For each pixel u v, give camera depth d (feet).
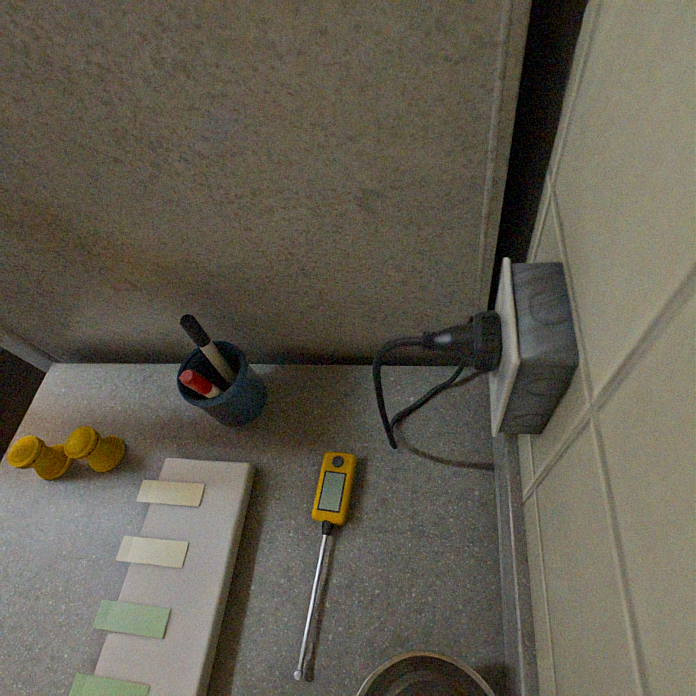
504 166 1.003
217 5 0.779
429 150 0.988
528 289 0.788
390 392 1.723
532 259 1.086
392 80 0.861
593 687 0.640
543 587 0.966
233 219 1.244
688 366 0.389
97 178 1.162
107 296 1.677
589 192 0.655
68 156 1.108
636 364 0.494
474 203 1.105
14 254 1.500
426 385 1.711
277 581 1.442
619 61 0.542
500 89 0.852
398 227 1.205
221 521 1.496
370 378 1.771
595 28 0.629
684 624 0.396
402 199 1.118
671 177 0.417
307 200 1.154
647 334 0.467
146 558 1.471
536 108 1.165
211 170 1.100
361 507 1.516
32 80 0.939
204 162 1.081
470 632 1.279
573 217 0.737
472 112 0.901
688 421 0.389
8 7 0.817
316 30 0.797
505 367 0.797
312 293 1.520
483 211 1.123
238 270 1.449
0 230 1.394
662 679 0.436
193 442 1.764
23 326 1.974
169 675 1.288
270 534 1.524
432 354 1.809
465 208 1.122
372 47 0.813
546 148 1.049
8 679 1.435
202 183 1.140
